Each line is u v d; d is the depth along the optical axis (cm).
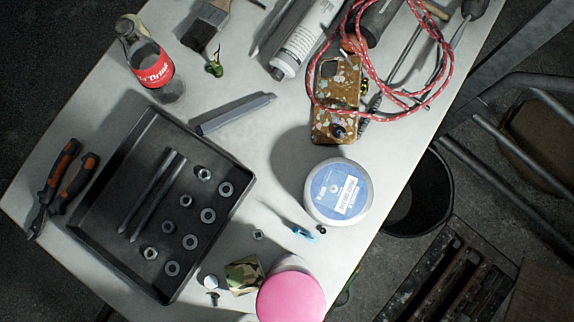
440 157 107.2
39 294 125.2
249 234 57.0
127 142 57.1
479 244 128.1
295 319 31.4
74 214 54.1
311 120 60.5
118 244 56.3
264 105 60.5
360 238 56.7
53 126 60.8
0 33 147.5
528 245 127.4
